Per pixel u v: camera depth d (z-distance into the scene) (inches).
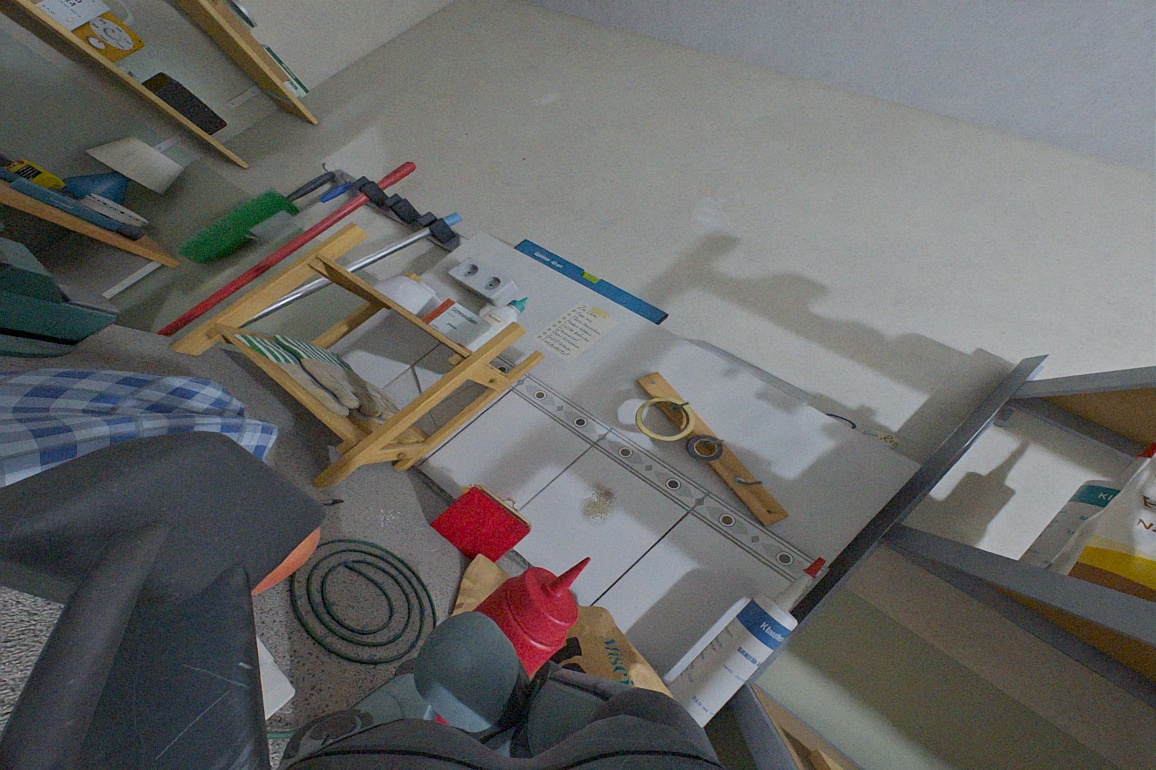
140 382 10.98
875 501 18.82
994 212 26.16
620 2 36.53
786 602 15.83
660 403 21.35
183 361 17.15
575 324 24.47
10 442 7.82
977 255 25.21
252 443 11.95
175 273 34.14
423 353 24.76
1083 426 19.75
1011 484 20.35
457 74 39.41
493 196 32.61
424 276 27.46
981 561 14.02
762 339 25.00
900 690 17.96
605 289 26.01
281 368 17.31
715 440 19.45
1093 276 23.75
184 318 29.43
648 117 33.67
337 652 8.90
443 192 33.54
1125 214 24.93
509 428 22.20
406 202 29.95
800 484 19.51
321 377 17.90
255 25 33.34
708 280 27.07
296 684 7.82
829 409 22.90
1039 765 16.51
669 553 18.84
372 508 15.52
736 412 21.22
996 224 25.83
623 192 30.96
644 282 27.68
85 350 13.62
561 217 30.84
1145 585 11.47
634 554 19.02
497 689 2.96
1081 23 22.19
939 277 24.99
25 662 5.81
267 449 12.12
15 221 34.50
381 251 27.60
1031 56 24.42
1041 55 24.14
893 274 25.47
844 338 24.33
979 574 13.68
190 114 33.52
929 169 28.06
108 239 29.44
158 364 15.68
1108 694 17.03
